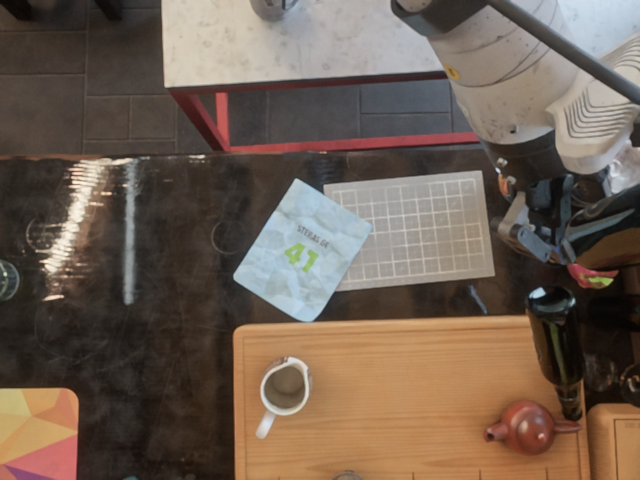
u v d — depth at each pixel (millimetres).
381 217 837
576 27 926
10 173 845
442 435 743
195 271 829
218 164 848
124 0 1659
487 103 294
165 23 925
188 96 962
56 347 816
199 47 920
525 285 829
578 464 740
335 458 739
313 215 834
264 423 651
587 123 268
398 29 925
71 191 842
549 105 289
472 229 835
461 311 824
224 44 921
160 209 840
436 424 744
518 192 367
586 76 285
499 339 755
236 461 736
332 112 1622
